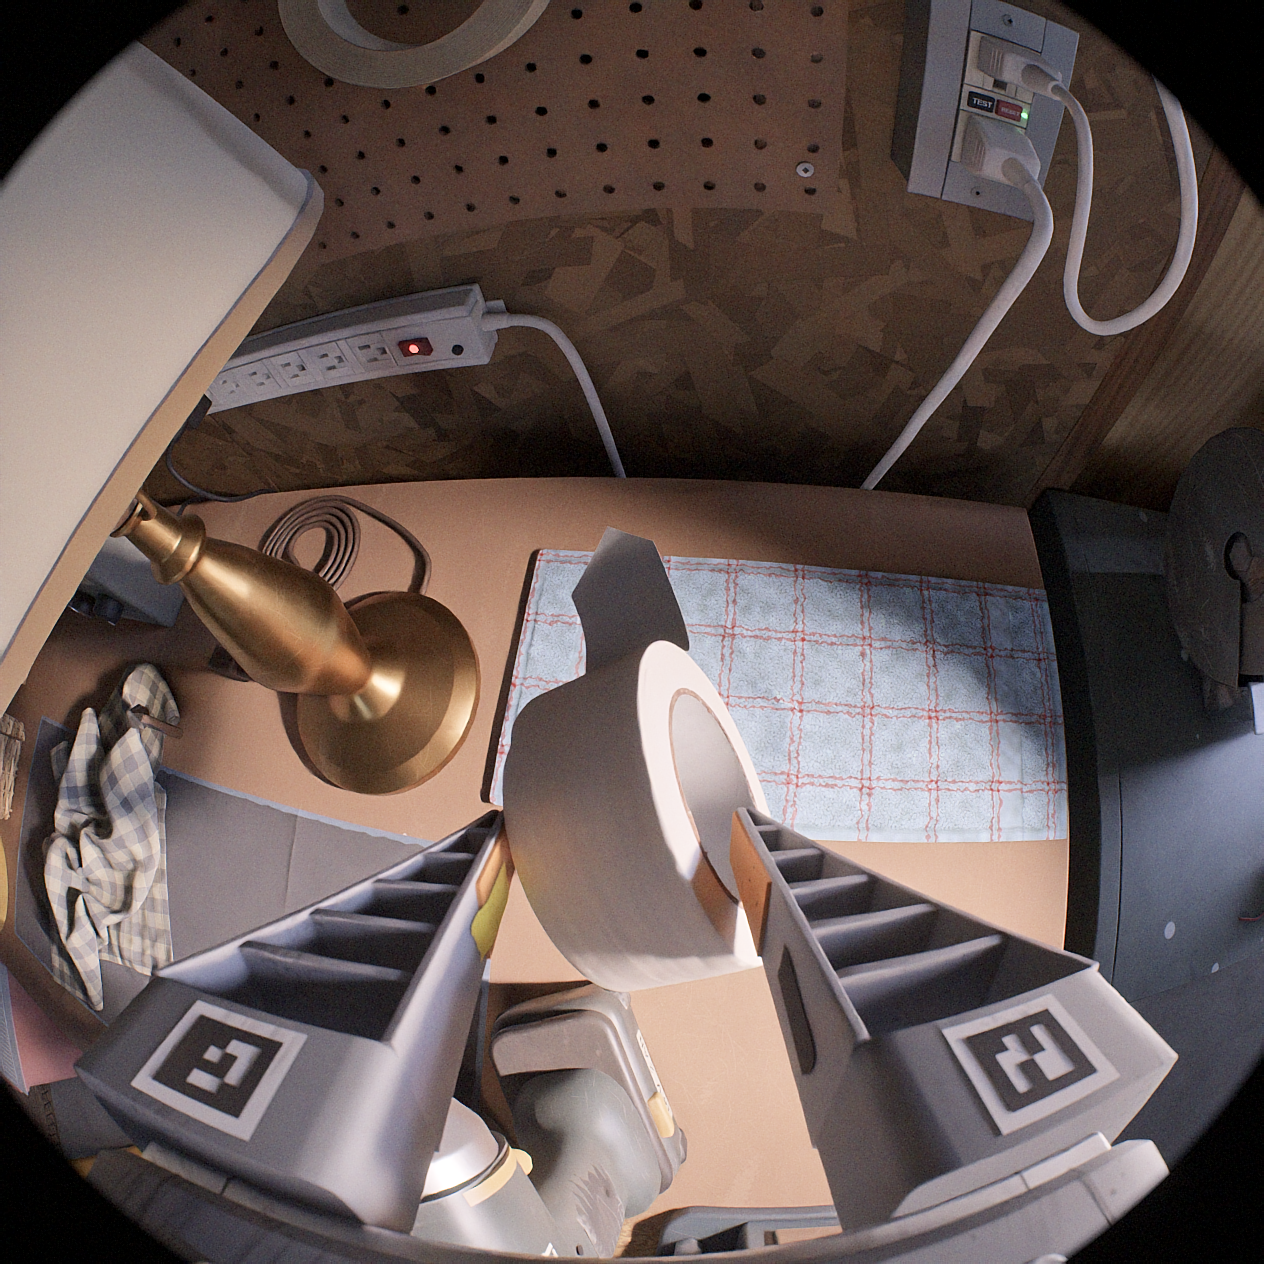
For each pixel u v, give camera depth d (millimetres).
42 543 61
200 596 200
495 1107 257
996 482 428
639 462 487
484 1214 77
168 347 72
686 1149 225
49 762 390
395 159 212
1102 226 186
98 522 68
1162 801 296
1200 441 375
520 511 412
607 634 193
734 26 140
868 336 323
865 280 283
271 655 237
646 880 104
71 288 51
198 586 197
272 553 428
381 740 332
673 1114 247
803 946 75
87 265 52
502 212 249
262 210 87
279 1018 51
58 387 55
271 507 457
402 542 416
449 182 229
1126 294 219
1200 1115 503
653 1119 214
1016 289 163
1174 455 410
